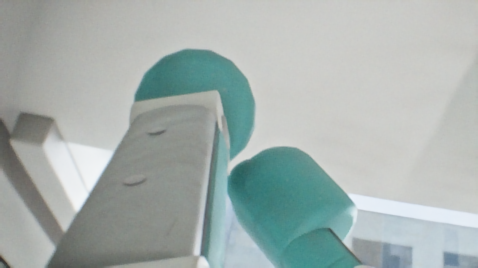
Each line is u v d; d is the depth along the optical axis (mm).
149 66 281
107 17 253
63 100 314
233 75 101
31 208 405
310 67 270
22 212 404
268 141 329
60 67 288
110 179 51
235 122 101
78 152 382
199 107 74
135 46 269
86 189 414
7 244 476
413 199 371
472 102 280
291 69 273
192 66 100
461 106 284
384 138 315
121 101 309
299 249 114
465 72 262
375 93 282
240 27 252
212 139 67
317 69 271
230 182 126
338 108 296
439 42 247
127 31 260
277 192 120
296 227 116
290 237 116
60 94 309
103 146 354
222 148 72
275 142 329
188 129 65
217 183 60
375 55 259
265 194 120
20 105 323
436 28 240
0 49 279
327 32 249
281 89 287
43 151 324
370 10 236
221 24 251
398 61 261
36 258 498
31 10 252
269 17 245
